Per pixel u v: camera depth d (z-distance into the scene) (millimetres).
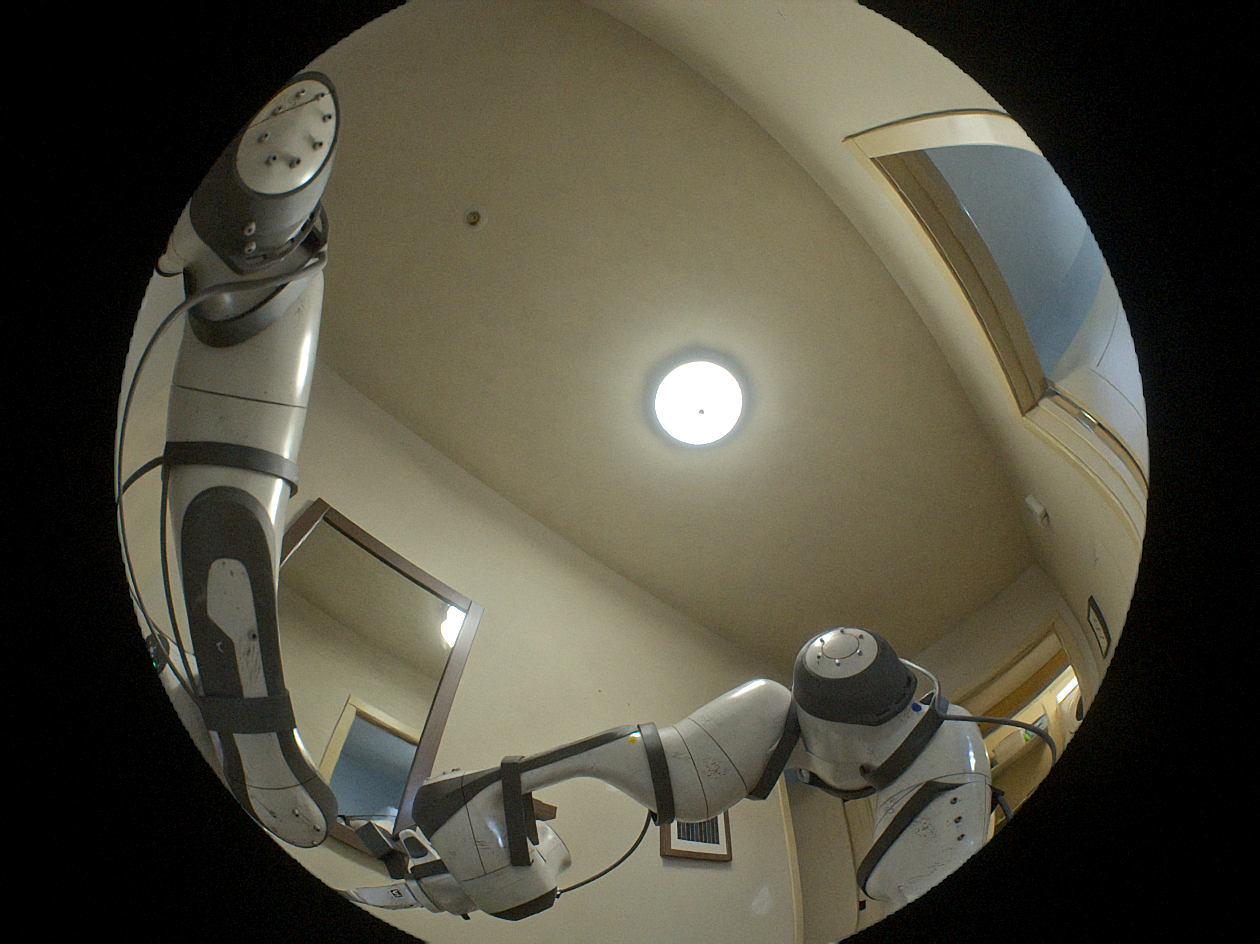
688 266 1203
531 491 1603
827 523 1656
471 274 1216
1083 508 832
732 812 1221
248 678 159
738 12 490
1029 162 832
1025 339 842
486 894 261
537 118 984
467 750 863
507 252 1186
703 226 1143
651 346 1328
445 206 1108
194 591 142
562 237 1166
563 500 1620
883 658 326
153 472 615
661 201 1110
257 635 168
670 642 1709
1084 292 930
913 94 395
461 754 845
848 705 312
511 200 1108
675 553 1738
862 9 240
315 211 178
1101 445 653
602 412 1442
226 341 165
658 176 1074
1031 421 923
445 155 1027
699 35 682
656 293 1246
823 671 339
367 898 237
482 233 1154
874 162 692
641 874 855
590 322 1294
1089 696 921
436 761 791
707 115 975
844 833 1657
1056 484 984
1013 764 2186
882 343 1290
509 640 1191
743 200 1099
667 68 903
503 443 1505
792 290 1224
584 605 1522
